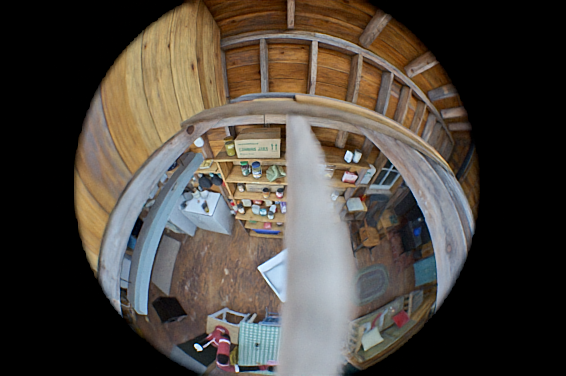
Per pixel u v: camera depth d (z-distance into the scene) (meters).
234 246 2.067
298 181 0.125
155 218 0.404
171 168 1.174
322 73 0.695
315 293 0.054
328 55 0.540
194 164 0.768
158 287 0.993
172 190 0.559
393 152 0.418
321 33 0.345
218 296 1.325
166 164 0.393
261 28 0.346
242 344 0.421
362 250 1.865
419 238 1.137
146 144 0.245
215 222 1.749
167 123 0.332
